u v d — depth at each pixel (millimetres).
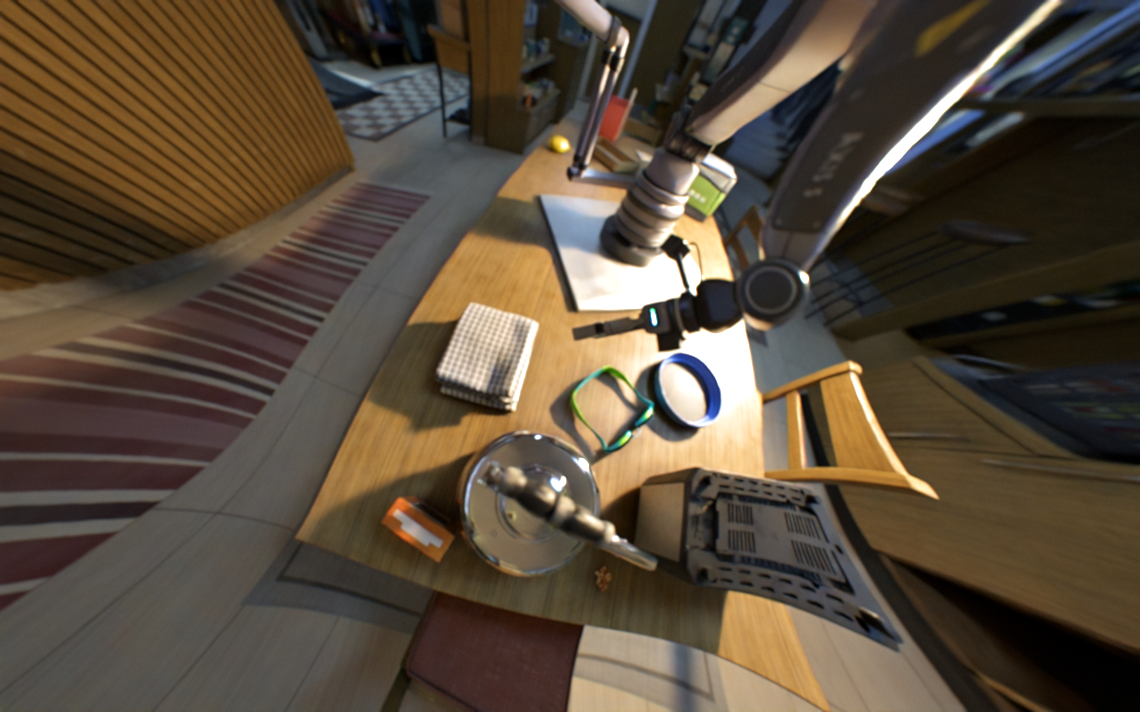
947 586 1129
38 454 849
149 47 1056
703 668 873
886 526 1129
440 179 2041
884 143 149
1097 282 1642
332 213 1639
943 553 1037
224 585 751
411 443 421
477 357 450
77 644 709
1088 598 914
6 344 983
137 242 1081
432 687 442
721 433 545
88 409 908
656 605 365
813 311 2368
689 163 499
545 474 312
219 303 1169
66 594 738
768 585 265
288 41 1330
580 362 559
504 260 654
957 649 1022
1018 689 1013
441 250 1640
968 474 1033
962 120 3626
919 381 1162
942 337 2386
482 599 332
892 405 1199
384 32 3266
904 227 2220
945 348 2457
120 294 1118
